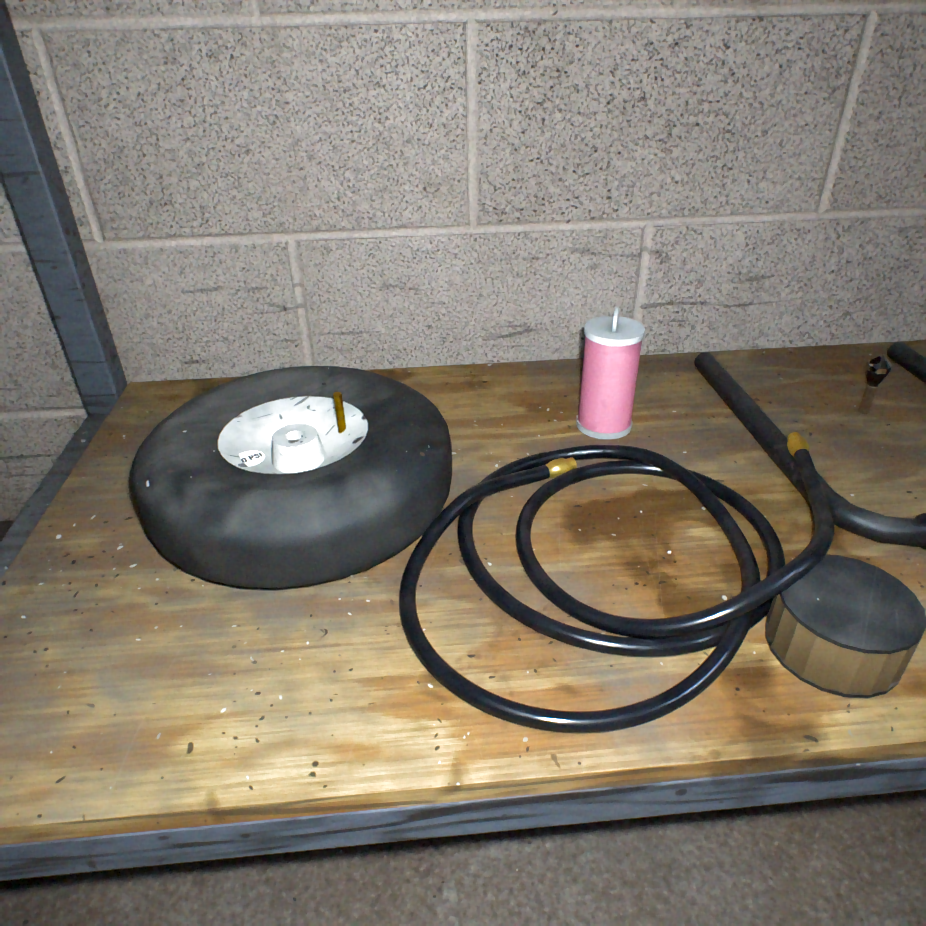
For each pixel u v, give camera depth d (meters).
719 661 0.444
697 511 0.600
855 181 0.804
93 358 0.752
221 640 0.488
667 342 0.897
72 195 0.737
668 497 0.616
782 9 0.704
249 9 0.662
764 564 0.544
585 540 0.571
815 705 0.438
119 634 0.494
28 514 0.638
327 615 0.506
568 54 0.706
